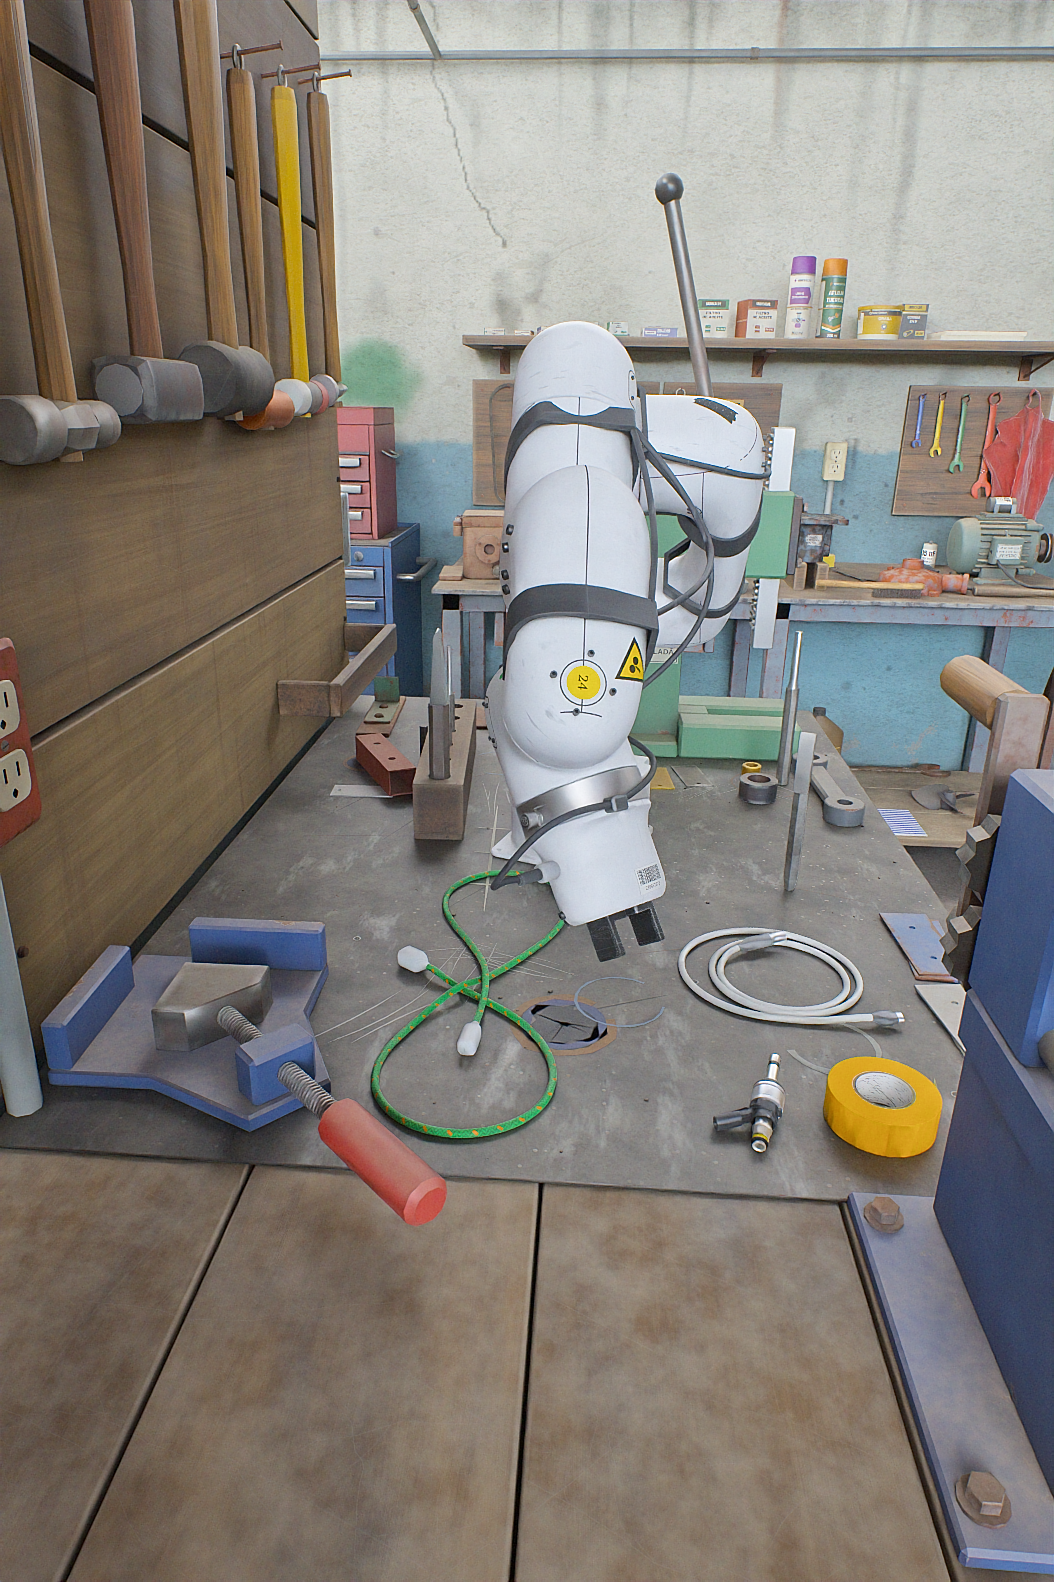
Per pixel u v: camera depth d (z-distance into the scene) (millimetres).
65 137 655
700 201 2760
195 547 897
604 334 618
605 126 2713
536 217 2803
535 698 525
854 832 1046
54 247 648
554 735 526
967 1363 458
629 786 572
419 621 3175
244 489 1016
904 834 2710
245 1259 519
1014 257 2753
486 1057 678
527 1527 398
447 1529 396
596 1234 538
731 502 713
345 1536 393
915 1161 590
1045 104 2624
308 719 1283
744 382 2915
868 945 827
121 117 669
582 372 606
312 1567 383
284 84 1024
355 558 2697
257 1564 383
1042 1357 413
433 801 999
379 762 1138
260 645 1084
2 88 549
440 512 3111
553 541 537
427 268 2869
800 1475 418
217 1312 489
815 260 2635
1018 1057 433
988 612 2457
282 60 1079
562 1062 674
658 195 1152
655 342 2668
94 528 714
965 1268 496
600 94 2687
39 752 654
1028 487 2916
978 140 2662
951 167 2689
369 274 2885
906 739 3262
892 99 2644
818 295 2821
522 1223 545
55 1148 590
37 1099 620
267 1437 430
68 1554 386
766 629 1247
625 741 586
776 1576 382
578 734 523
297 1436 431
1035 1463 414
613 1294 502
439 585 2553
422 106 2727
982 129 2653
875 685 3206
